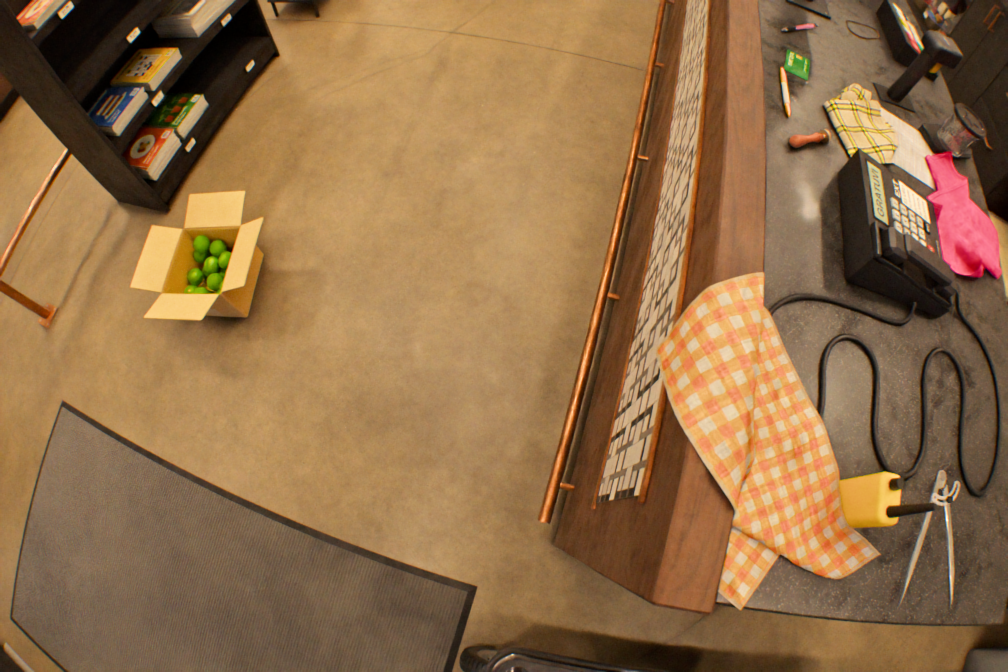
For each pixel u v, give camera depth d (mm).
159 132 1619
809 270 649
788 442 552
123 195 1678
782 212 683
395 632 1233
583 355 1303
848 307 626
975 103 1710
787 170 715
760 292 474
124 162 1407
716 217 519
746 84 592
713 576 379
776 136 742
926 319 627
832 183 712
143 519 1300
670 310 639
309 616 1236
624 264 1483
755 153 544
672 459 454
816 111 775
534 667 973
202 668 1144
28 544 1212
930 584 486
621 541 549
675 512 400
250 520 1327
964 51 1758
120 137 1358
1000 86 1491
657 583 379
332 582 1276
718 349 448
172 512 1317
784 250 659
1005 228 1664
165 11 1475
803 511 525
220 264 1519
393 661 1202
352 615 1245
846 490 490
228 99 1847
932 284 588
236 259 1411
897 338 614
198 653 1161
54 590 1166
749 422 428
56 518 1264
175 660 1143
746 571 504
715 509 400
